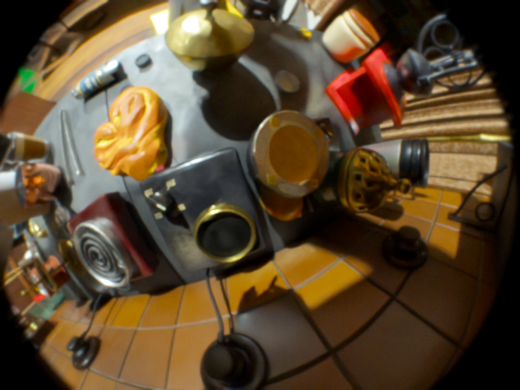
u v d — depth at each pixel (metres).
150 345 0.086
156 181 0.121
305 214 0.255
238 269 0.234
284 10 0.598
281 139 0.168
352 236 0.204
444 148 0.263
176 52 0.086
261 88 0.185
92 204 0.109
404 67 0.065
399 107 0.124
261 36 0.155
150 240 0.190
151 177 0.121
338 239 0.215
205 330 0.119
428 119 0.273
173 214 0.133
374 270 0.120
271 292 0.164
